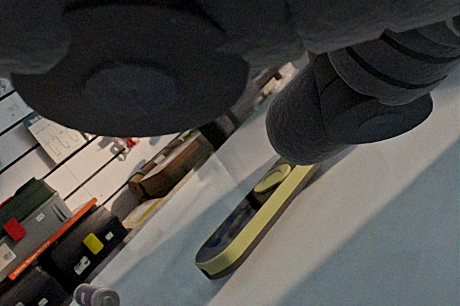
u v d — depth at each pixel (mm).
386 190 147
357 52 71
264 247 174
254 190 192
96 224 1231
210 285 176
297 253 152
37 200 1125
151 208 1346
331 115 84
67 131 1498
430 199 124
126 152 1658
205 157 1525
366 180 164
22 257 1064
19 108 1426
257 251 175
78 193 1479
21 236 1062
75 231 1185
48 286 1079
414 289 97
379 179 157
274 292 139
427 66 66
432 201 123
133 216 1366
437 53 62
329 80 85
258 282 152
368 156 182
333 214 159
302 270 139
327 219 159
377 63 70
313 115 93
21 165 1374
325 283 125
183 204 332
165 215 340
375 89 75
